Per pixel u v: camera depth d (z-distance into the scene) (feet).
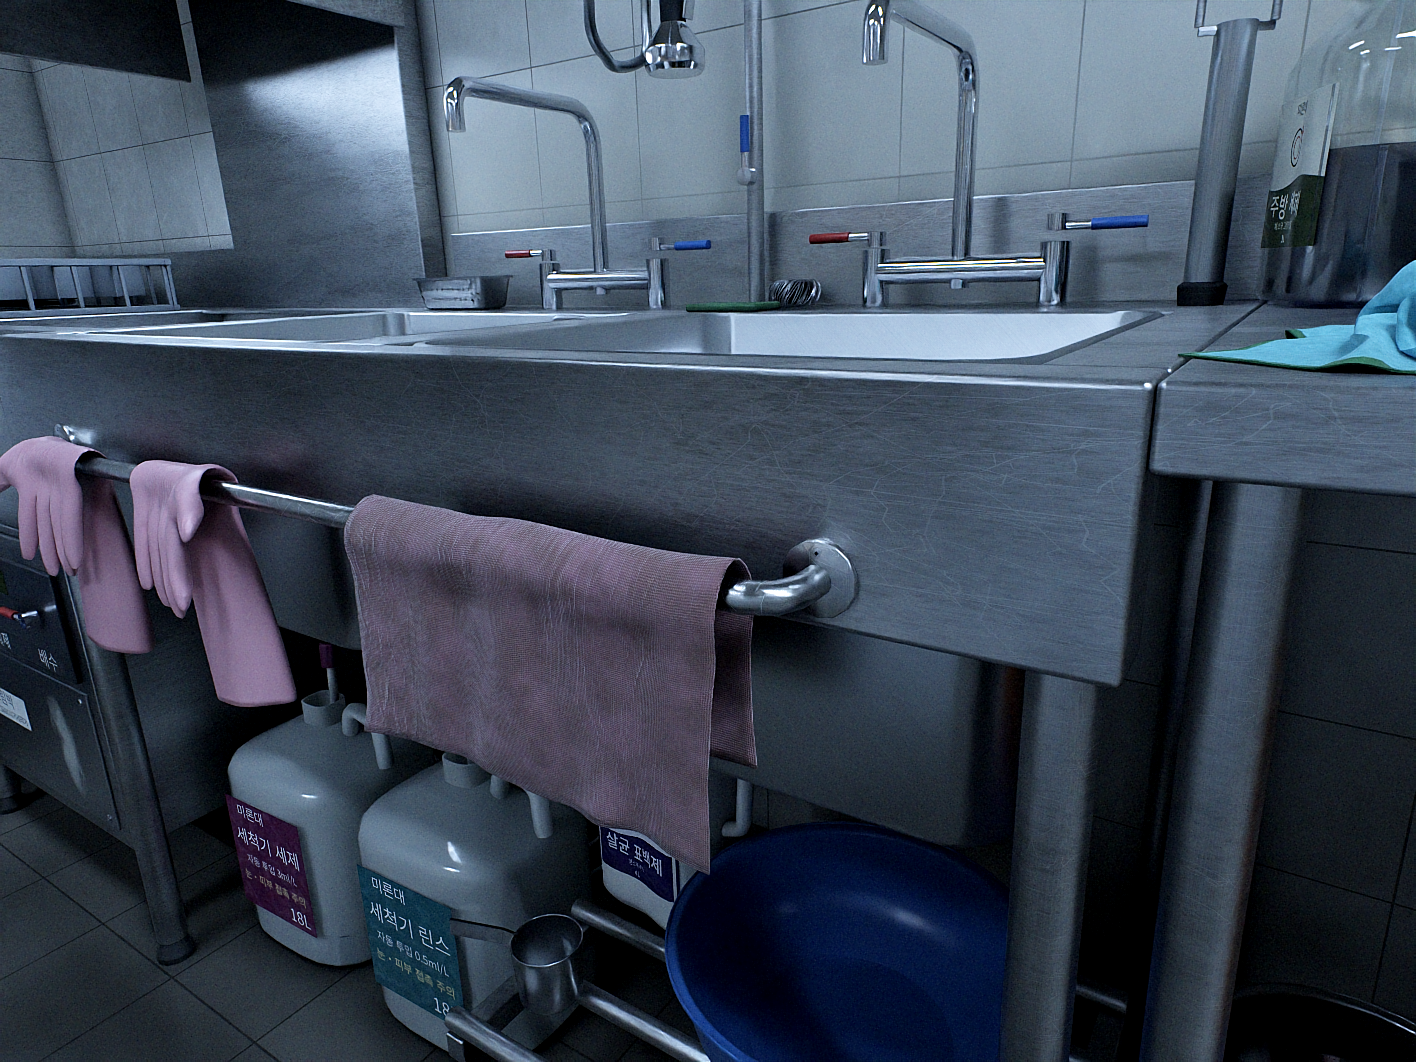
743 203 3.997
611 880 3.349
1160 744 3.392
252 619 2.493
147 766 3.856
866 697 1.758
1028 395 1.279
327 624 2.812
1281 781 3.368
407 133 4.820
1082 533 1.286
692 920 2.841
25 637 4.012
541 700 1.741
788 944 3.075
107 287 5.692
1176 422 1.182
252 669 2.525
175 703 4.071
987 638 1.408
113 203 7.032
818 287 3.661
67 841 4.994
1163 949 1.507
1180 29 2.957
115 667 3.686
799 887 3.171
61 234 7.493
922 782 1.736
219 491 2.298
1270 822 3.427
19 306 6.553
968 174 3.120
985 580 1.386
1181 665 3.267
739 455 1.582
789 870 3.157
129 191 6.856
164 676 4.014
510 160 4.686
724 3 3.809
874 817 1.821
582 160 4.428
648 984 3.846
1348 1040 3.476
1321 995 3.279
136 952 4.146
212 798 4.276
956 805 1.721
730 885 3.034
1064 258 3.012
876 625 1.515
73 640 3.775
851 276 3.722
